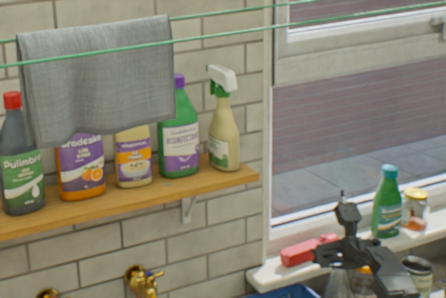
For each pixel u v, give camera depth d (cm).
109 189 119.2
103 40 85.5
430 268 148.6
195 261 141.4
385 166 154.0
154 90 91.7
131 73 89.2
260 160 140.8
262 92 136.3
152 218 134.3
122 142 116.0
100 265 132.6
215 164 124.9
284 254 145.6
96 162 114.4
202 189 117.4
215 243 142.1
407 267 152.9
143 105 91.3
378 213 154.3
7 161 107.5
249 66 133.4
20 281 126.7
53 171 123.2
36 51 82.5
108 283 134.5
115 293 135.8
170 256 138.5
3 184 109.6
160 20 89.3
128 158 116.9
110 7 118.8
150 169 119.4
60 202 115.1
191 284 142.6
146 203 113.8
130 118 90.3
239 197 141.3
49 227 107.9
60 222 108.5
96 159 114.2
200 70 129.3
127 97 89.0
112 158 127.2
